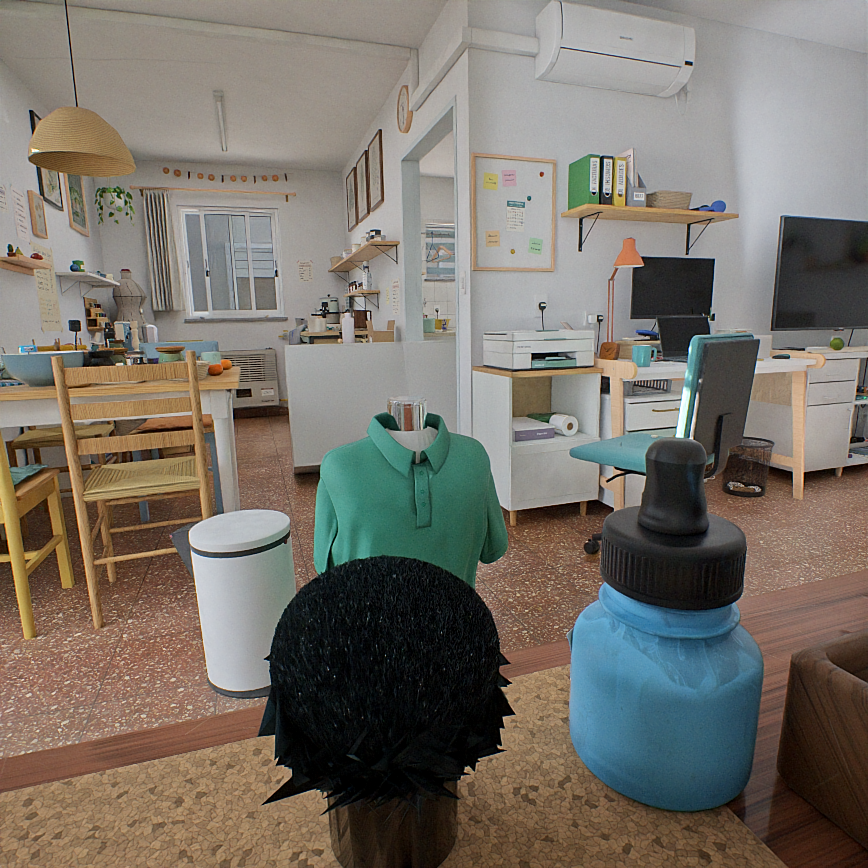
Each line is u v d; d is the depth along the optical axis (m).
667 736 0.135
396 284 4.129
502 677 0.133
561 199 2.871
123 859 0.130
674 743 0.135
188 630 1.777
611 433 2.645
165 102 3.922
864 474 3.365
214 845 0.134
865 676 0.152
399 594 0.117
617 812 0.141
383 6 2.798
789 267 3.174
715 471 1.954
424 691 0.104
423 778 0.109
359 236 5.257
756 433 3.414
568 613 1.840
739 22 2.986
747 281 3.350
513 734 0.169
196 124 4.372
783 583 2.007
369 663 0.106
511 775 0.154
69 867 0.128
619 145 2.920
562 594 1.969
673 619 0.139
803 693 0.144
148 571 2.218
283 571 1.469
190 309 5.683
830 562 2.167
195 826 0.139
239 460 4.056
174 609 1.913
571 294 2.987
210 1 2.707
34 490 1.821
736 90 3.087
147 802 0.146
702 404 1.815
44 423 1.989
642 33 2.634
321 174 5.778
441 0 2.755
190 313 5.650
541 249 2.875
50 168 2.216
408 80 3.310
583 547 2.375
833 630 0.228
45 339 3.605
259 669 1.452
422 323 3.999
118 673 1.556
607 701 0.143
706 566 0.133
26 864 0.128
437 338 4.264
